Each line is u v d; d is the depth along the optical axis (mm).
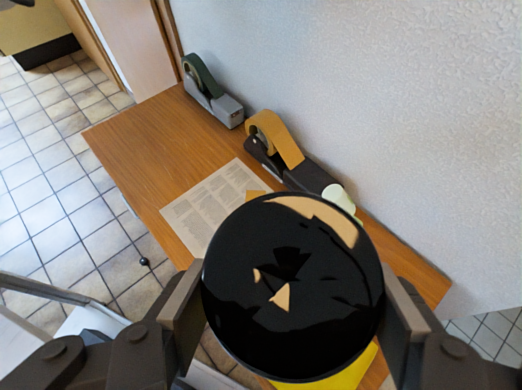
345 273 89
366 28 365
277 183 645
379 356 458
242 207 98
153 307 89
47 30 2182
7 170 1717
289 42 488
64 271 1376
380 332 93
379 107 424
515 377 63
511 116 300
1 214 1551
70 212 1555
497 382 62
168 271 1373
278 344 88
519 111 292
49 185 1655
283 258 93
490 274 452
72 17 1837
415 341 73
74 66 2294
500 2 254
